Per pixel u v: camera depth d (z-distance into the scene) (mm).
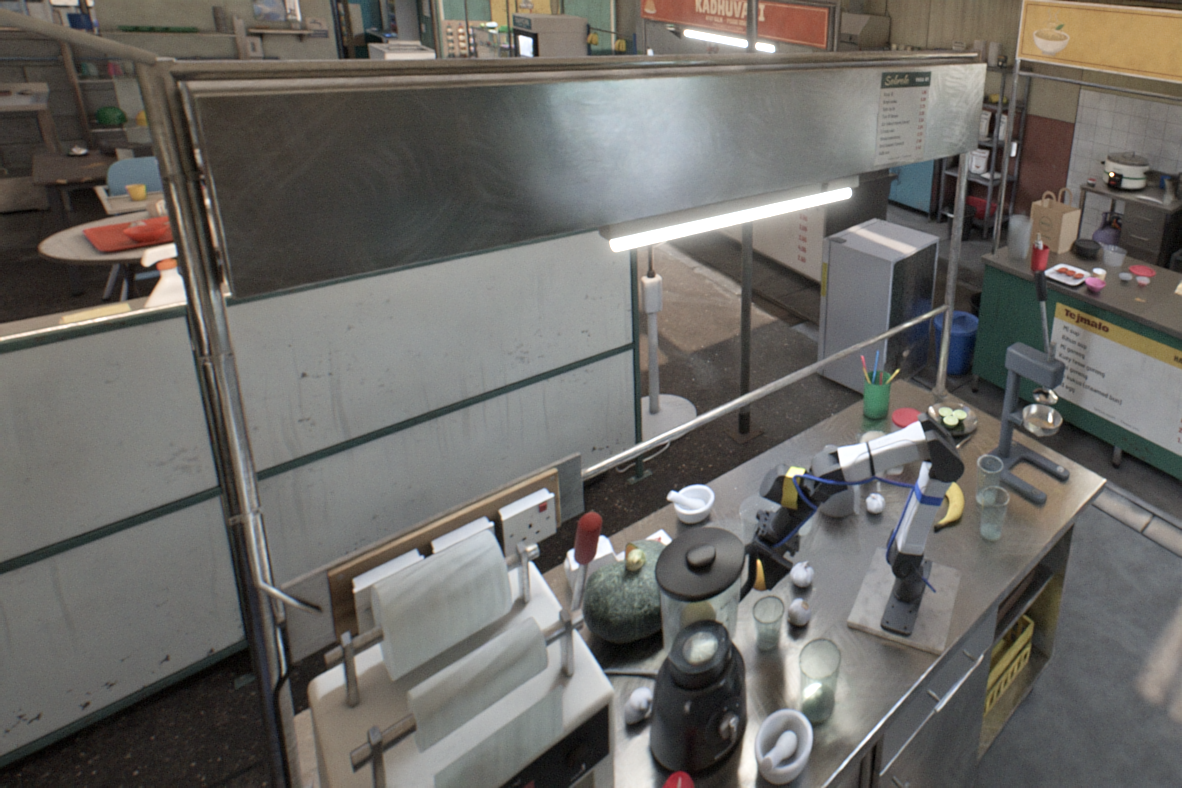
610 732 942
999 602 1564
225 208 833
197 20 6021
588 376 2674
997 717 1948
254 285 870
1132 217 4977
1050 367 1825
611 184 1196
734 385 3710
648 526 1703
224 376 897
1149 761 2032
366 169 925
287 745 1071
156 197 3799
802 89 1475
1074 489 1911
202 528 1916
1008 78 6388
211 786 1833
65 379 1666
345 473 2131
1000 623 1892
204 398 1845
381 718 886
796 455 2006
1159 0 5327
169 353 1779
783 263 5084
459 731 875
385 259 966
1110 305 3152
